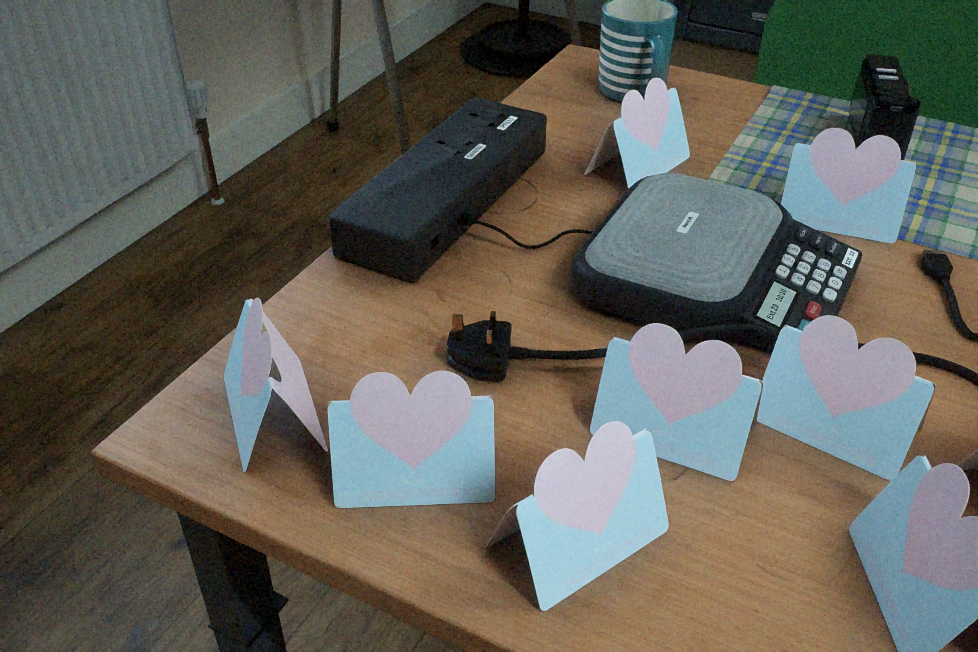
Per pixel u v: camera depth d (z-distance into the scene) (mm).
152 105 1982
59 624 1401
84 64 1801
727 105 1086
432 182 863
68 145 1826
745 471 658
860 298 809
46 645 1374
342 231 825
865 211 871
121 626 1398
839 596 580
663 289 753
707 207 828
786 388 678
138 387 1793
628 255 776
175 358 1857
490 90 2769
